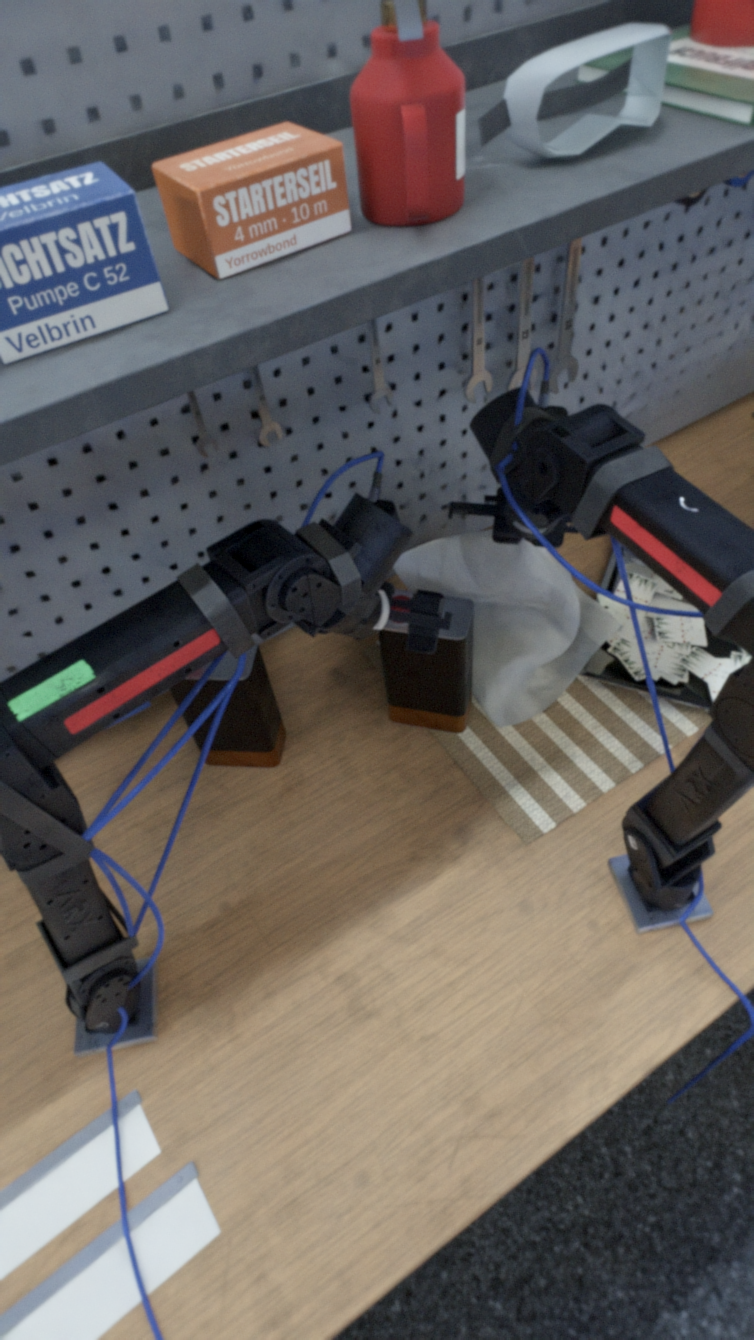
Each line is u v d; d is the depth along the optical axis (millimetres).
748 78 621
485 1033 754
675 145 582
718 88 611
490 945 810
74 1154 720
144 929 859
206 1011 794
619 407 1209
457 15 702
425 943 818
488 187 564
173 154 632
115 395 435
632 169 559
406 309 875
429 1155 692
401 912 843
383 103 475
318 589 566
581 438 578
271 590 544
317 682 1071
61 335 456
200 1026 785
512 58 736
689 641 1031
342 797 945
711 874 836
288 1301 635
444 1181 679
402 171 502
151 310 473
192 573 545
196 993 807
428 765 963
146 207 609
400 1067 742
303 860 895
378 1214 668
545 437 590
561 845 875
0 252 413
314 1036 768
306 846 907
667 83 636
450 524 1166
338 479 984
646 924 792
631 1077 717
